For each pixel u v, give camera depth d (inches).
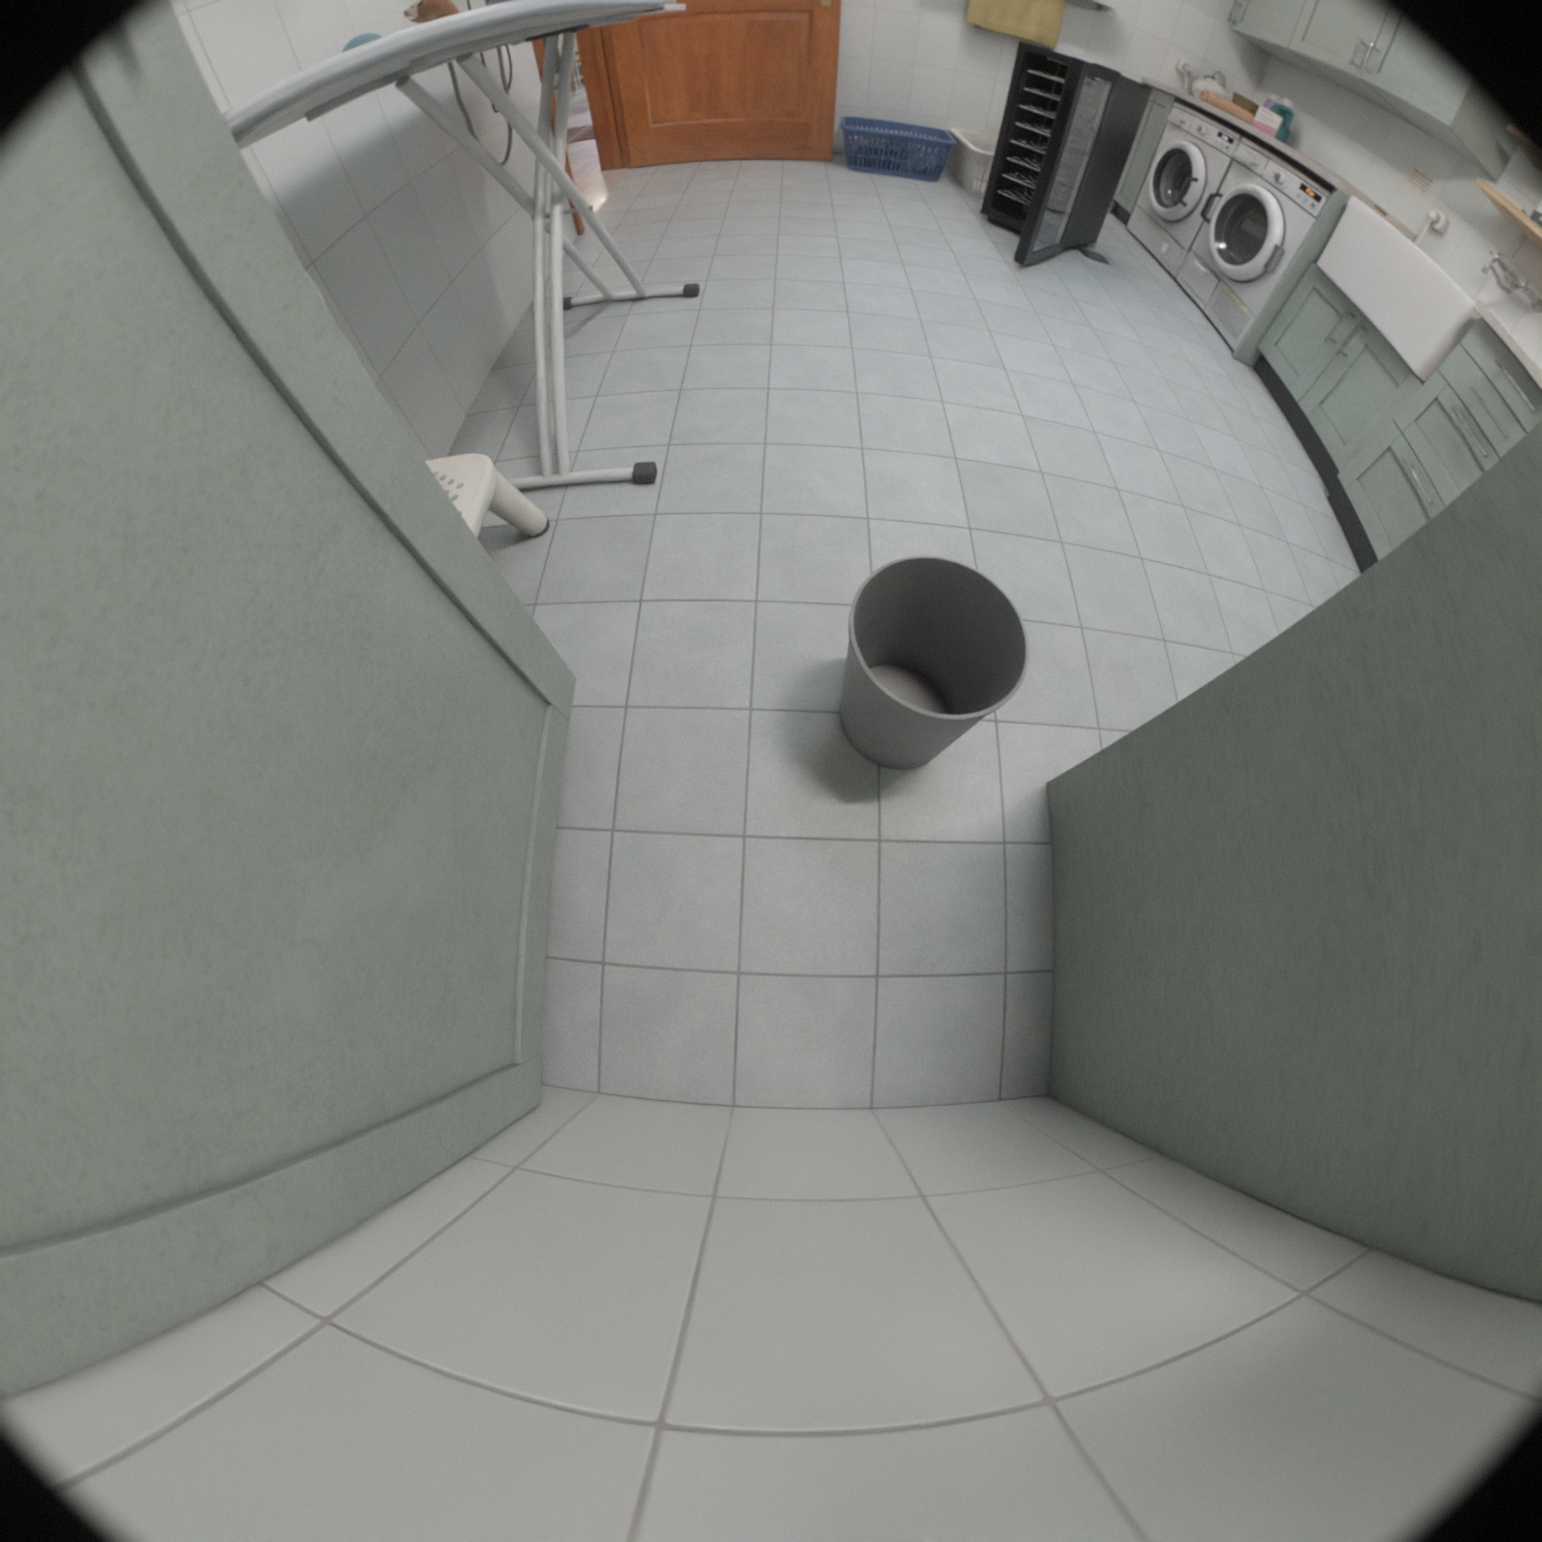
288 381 7.91
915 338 45.17
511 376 44.69
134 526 5.35
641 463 38.82
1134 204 55.06
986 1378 7.20
